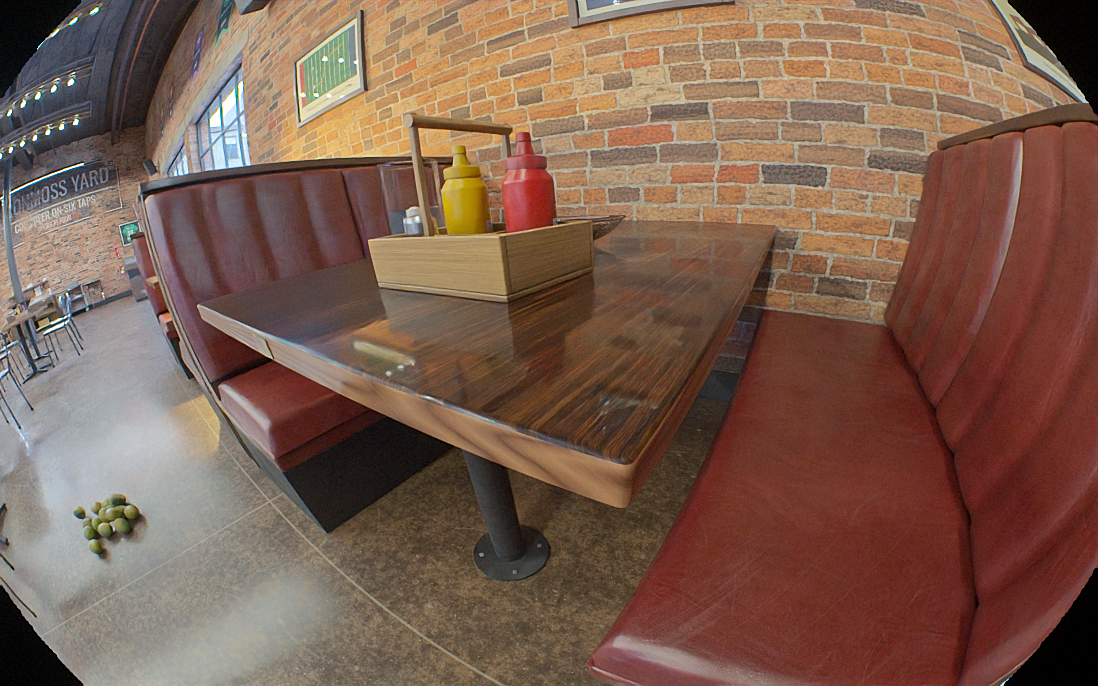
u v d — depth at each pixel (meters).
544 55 1.119
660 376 0.193
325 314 0.356
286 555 0.779
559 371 0.206
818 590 0.281
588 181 1.284
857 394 0.612
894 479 0.402
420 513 0.950
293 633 0.561
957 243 0.504
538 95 1.213
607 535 0.852
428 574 0.758
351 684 0.463
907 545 0.297
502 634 0.609
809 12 0.631
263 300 0.459
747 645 0.242
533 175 0.379
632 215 1.259
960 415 0.390
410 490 1.038
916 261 0.735
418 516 0.939
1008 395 0.280
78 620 0.285
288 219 0.941
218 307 0.455
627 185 1.218
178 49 3.228
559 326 0.274
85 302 6.341
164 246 0.686
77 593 0.387
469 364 0.222
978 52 0.363
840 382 0.663
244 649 0.484
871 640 0.202
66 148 4.335
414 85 1.460
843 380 0.669
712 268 0.439
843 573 0.292
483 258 0.333
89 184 5.515
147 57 3.185
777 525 0.378
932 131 0.631
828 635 0.227
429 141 1.568
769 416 0.590
